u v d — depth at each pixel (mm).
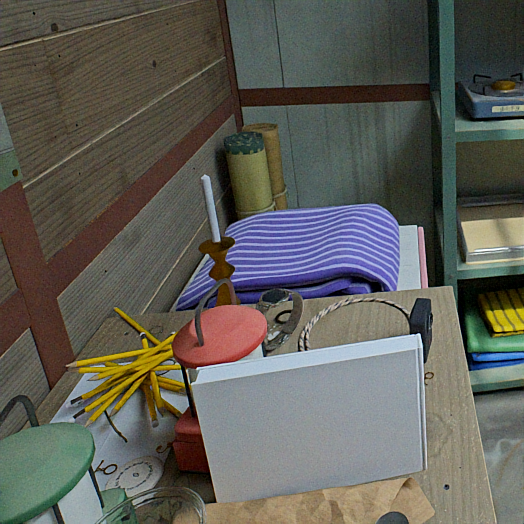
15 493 430
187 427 619
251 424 564
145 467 636
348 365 570
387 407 601
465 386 770
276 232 1240
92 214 891
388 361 581
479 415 1717
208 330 607
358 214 1276
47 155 783
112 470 639
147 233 1081
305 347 842
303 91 1769
